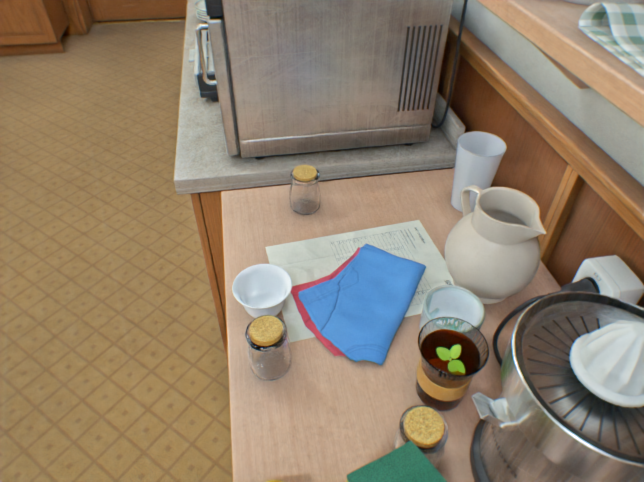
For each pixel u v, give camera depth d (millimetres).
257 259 846
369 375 680
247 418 630
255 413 636
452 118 1110
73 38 3931
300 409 641
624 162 675
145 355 1732
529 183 900
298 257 851
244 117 989
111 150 2716
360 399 653
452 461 594
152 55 3704
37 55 3668
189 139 1136
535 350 463
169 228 2238
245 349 709
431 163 1115
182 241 2175
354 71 968
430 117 1073
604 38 431
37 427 1530
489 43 995
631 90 378
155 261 2080
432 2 906
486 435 550
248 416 632
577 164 739
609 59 411
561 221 807
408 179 1031
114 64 3571
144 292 1950
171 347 1759
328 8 878
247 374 678
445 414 639
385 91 1010
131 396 1614
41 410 1573
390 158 1090
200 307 1898
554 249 847
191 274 2027
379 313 738
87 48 3784
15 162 2613
